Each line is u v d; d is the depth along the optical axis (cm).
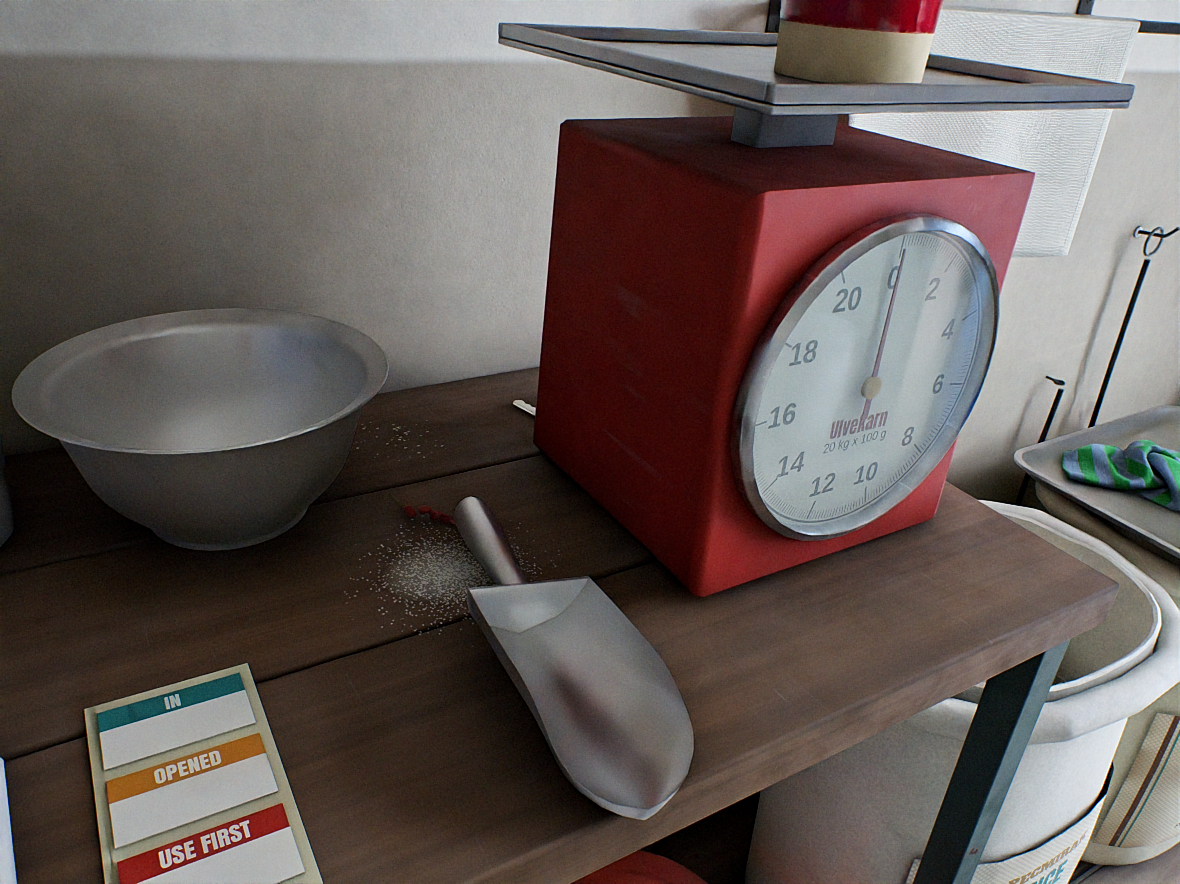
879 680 47.5
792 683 46.8
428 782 39.6
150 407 58.4
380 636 47.6
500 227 72.8
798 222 42.7
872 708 46.6
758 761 42.9
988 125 84.9
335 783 39.2
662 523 52.4
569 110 71.5
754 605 52.3
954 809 68.5
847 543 57.0
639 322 50.5
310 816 37.6
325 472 52.3
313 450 49.8
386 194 66.8
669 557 52.4
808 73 44.9
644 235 48.5
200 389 60.4
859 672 47.9
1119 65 92.2
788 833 102.2
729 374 45.1
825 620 51.5
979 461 127.7
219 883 34.4
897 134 81.2
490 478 62.6
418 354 74.0
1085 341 128.3
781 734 43.6
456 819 38.0
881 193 44.8
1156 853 125.0
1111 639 102.3
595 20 69.3
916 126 81.9
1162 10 104.5
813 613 52.0
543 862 37.3
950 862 69.9
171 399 59.4
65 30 52.7
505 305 76.3
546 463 65.0
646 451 52.4
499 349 77.9
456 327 74.8
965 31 79.2
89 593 49.0
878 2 42.3
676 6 72.3
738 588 53.6
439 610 49.8
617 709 43.5
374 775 39.7
